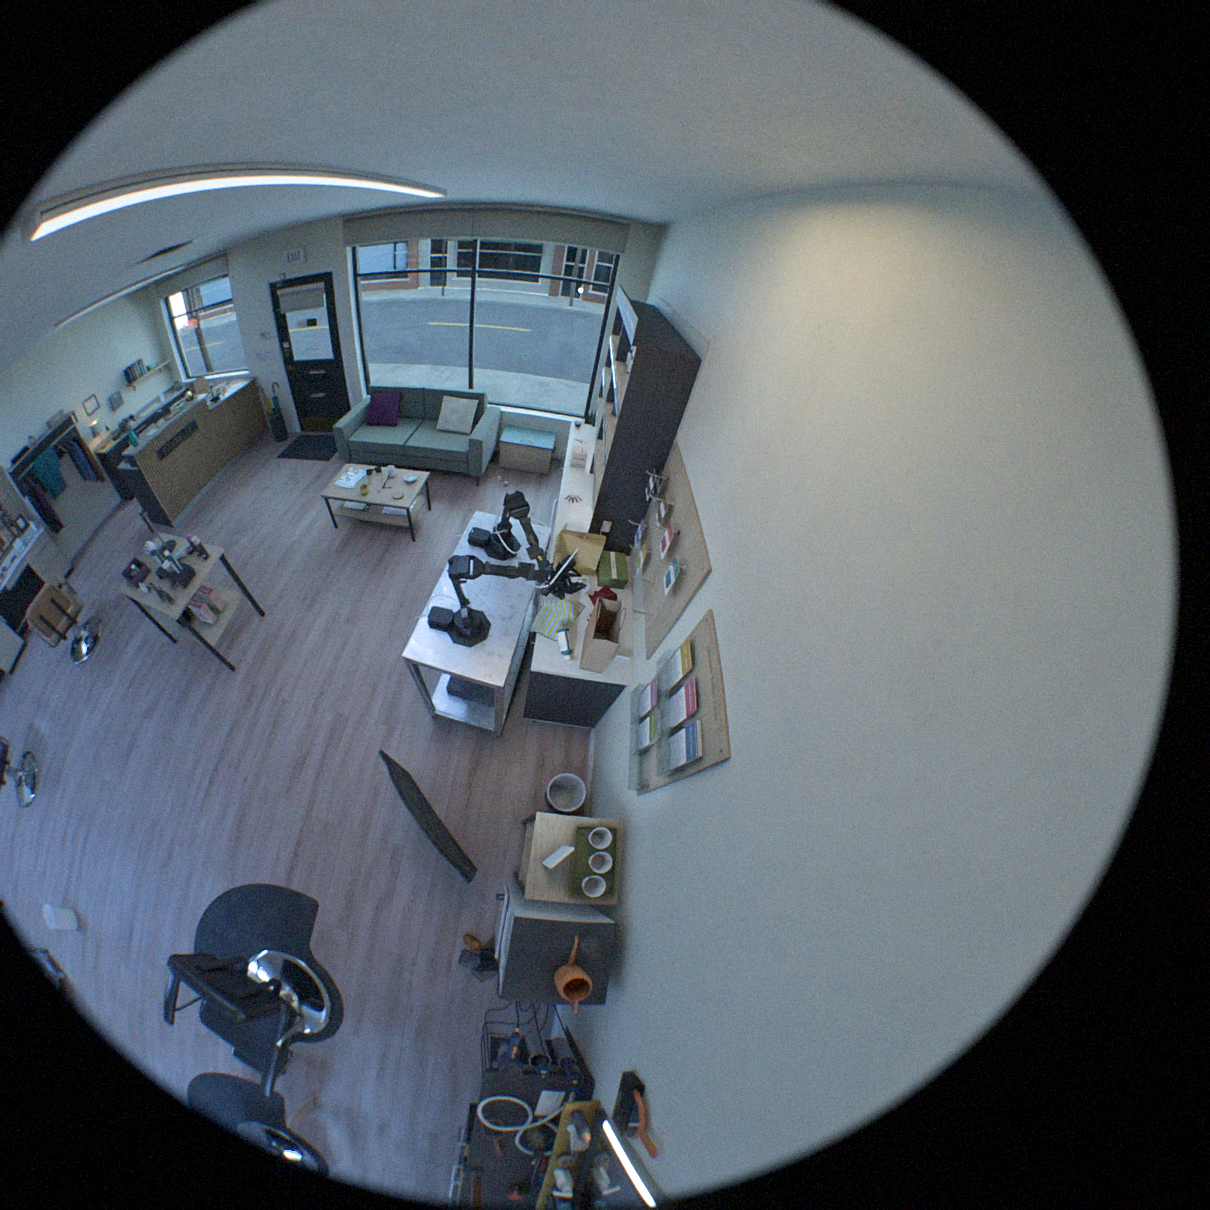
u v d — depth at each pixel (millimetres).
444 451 3468
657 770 1084
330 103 248
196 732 1788
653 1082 303
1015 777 123
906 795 263
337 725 2094
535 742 2225
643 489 1796
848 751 395
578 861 1092
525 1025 1036
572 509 2387
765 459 796
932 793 226
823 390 559
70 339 1413
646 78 217
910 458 351
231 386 3446
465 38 135
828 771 422
